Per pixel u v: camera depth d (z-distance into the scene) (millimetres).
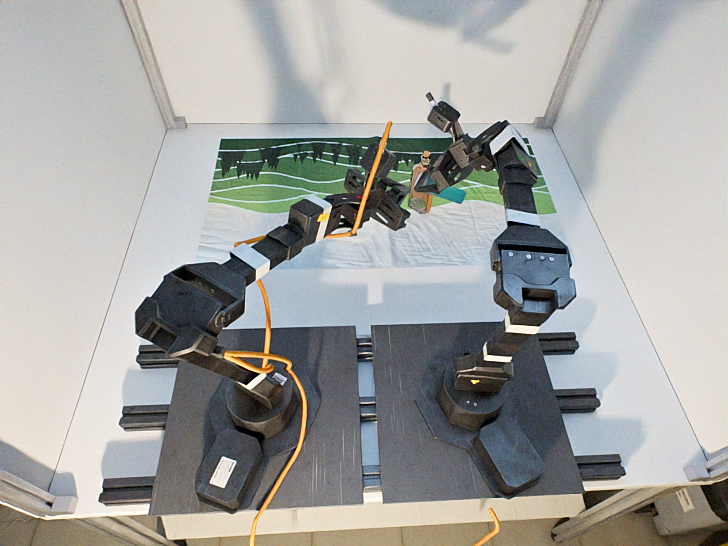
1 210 786
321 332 1070
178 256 1244
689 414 1026
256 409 872
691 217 1007
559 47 1450
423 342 1066
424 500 867
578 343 1087
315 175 1454
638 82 1173
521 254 634
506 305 645
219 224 1316
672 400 1056
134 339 1093
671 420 1028
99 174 1112
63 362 952
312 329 1074
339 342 1057
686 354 1031
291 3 1307
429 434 941
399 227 857
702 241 979
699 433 999
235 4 1301
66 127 981
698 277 992
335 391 987
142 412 952
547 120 1621
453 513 1430
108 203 1153
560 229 1358
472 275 1246
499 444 880
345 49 1417
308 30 1367
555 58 1478
